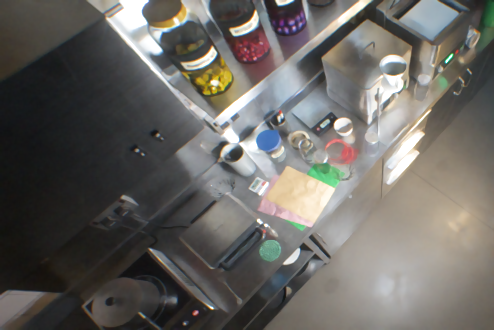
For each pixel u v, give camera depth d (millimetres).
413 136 1803
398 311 2080
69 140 471
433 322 2059
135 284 1054
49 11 415
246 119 1359
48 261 1046
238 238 1197
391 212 2323
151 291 1099
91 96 457
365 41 1359
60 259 1076
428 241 2248
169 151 624
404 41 1451
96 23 409
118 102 491
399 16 1474
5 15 412
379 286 2135
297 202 1370
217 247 1181
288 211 1356
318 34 1050
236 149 1344
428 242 2246
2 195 447
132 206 1125
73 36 400
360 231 2269
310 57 1432
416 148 2057
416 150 2095
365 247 2229
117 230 1189
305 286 2131
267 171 1428
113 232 1180
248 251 1202
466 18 1414
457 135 2560
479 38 1722
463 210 2334
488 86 2738
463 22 1407
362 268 2177
